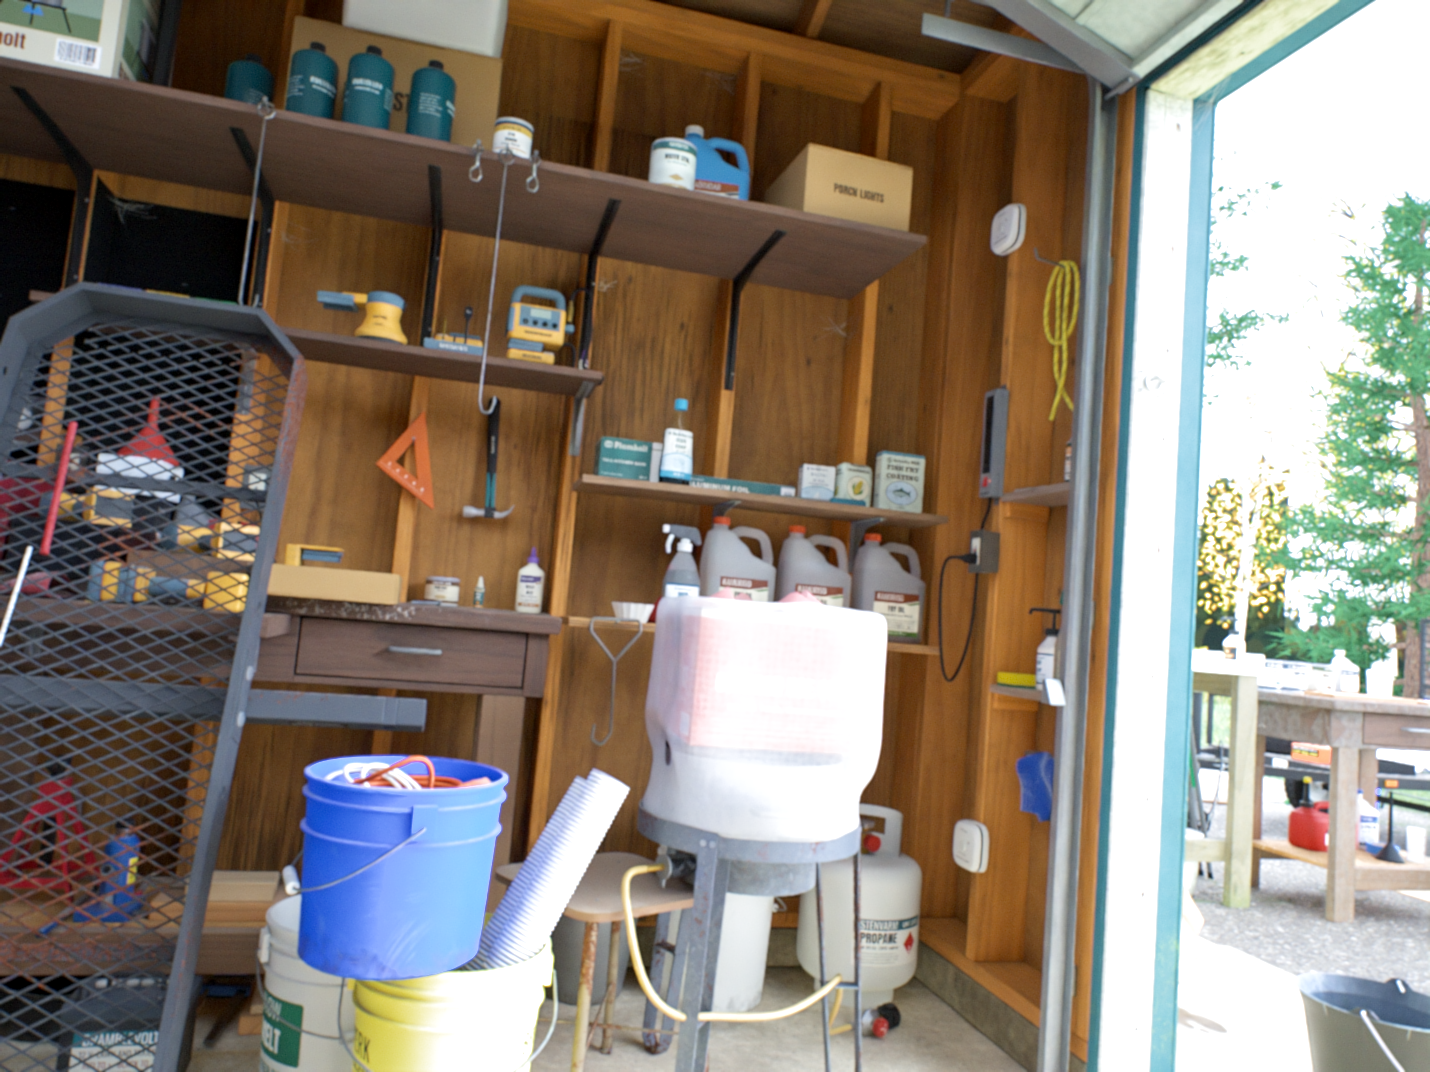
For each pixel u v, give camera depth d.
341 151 2.156
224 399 2.539
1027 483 2.528
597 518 2.766
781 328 2.939
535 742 2.631
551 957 1.643
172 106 2.015
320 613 2.027
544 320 2.470
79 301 1.885
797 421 2.934
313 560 2.571
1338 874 3.663
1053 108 2.616
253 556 1.816
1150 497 2.040
